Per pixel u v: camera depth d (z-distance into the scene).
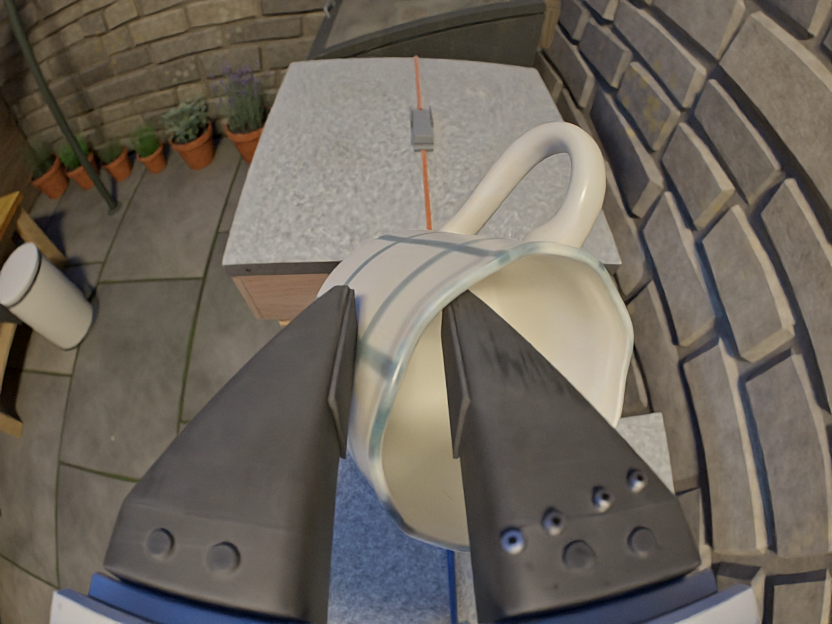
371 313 0.105
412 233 0.145
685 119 0.575
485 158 0.547
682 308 0.637
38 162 1.395
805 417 0.338
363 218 0.480
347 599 0.290
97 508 0.961
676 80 0.554
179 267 1.425
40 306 0.968
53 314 1.042
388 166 0.525
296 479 0.053
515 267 0.149
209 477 0.050
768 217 0.405
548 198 0.519
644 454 0.366
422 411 0.191
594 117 0.919
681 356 0.654
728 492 0.464
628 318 0.120
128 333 1.276
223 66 1.438
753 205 0.447
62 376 1.159
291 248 0.453
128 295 1.350
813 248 0.325
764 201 0.422
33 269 0.901
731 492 0.457
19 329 1.217
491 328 0.085
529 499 0.051
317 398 0.067
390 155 0.536
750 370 0.469
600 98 0.866
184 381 1.223
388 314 0.098
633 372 0.807
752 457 0.434
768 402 0.412
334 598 0.289
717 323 0.553
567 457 0.057
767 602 0.314
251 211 0.477
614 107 0.805
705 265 0.580
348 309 0.091
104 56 1.184
